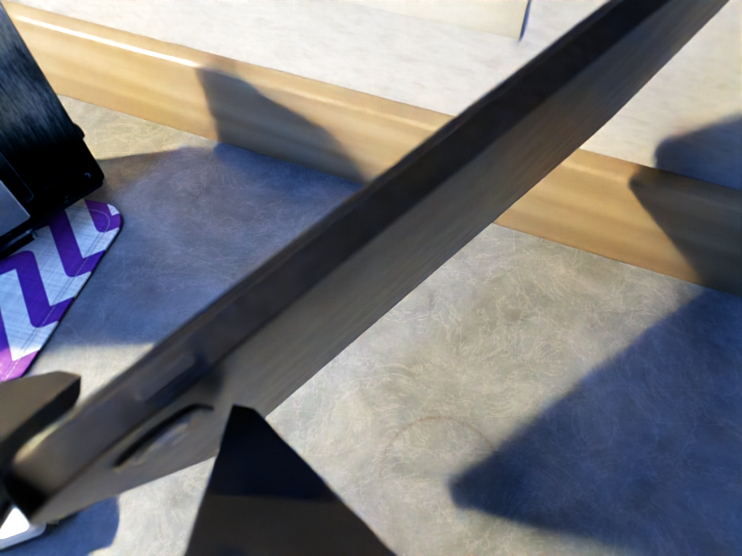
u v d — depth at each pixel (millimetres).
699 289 340
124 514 265
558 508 267
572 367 310
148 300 336
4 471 65
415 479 275
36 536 246
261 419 94
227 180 394
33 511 63
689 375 307
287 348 102
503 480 275
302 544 63
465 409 296
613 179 302
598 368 310
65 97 448
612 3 91
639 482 274
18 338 317
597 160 307
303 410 296
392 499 269
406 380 306
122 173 398
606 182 305
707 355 314
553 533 261
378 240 78
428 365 311
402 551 256
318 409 296
